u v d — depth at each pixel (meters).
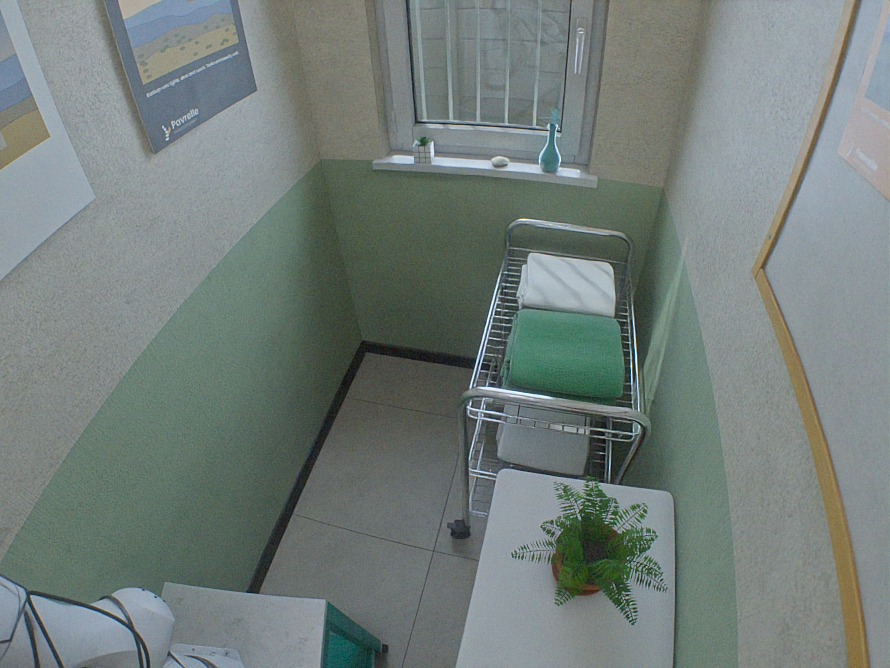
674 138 1.209
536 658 0.658
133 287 0.837
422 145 1.415
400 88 1.339
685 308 1.005
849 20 0.332
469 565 1.515
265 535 1.488
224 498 1.239
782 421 0.506
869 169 0.337
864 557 0.283
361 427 1.947
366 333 2.176
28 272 0.583
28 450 0.605
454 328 2.013
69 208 0.634
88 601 0.721
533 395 0.933
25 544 0.583
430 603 1.421
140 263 0.846
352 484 1.754
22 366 0.589
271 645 0.731
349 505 1.689
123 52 0.653
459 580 1.477
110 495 0.807
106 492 0.796
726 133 0.792
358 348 2.177
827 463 0.368
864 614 0.259
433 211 1.606
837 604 0.311
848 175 0.377
